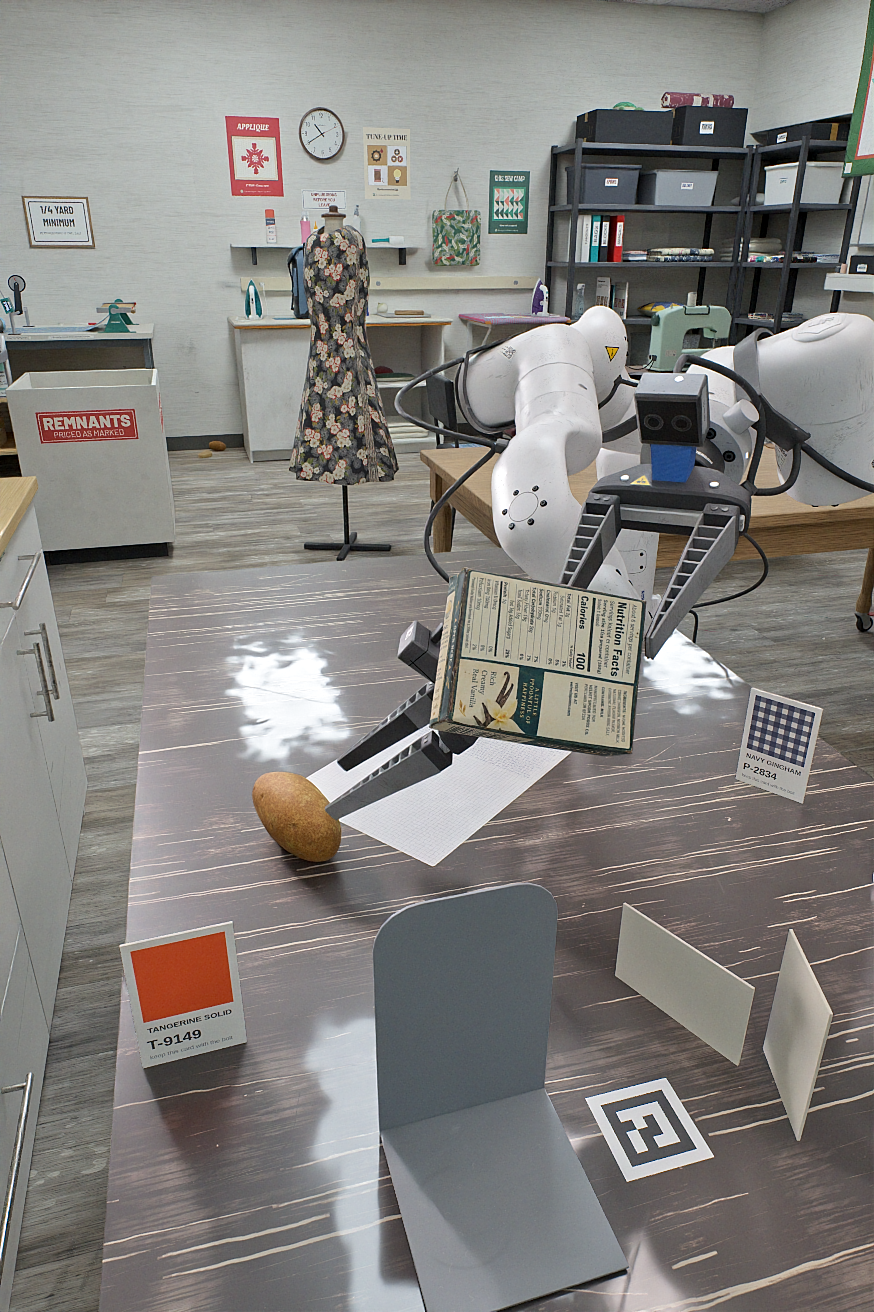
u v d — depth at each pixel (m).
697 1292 0.503
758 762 0.969
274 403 5.829
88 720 2.687
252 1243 0.528
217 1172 0.568
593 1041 0.663
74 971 1.750
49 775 1.751
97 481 3.881
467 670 0.466
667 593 0.517
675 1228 0.536
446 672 0.474
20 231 5.544
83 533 3.955
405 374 6.168
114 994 1.696
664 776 0.999
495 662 0.469
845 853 0.872
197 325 6.032
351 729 1.096
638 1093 0.622
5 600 1.542
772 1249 0.525
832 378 0.618
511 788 0.975
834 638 3.271
